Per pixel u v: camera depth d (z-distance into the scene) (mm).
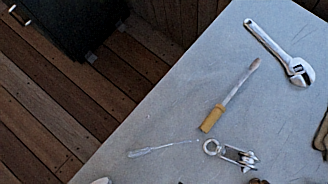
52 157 1659
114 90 1743
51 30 1411
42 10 1289
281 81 676
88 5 1505
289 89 670
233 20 728
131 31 1843
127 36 1836
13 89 1793
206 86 686
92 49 1792
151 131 666
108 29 1789
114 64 1789
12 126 1728
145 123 673
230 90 679
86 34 1648
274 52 687
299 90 667
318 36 700
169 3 1415
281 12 725
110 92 1741
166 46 1797
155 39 1815
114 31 1852
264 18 724
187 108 675
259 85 677
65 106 1738
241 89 678
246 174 626
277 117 654
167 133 662
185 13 1379
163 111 677
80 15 1506
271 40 696
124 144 663
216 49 710
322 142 615
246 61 696
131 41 1824
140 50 1803
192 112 672
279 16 722
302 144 634
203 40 719
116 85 1751
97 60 1805
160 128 667
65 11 1403
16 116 1743
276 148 636
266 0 737
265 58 695
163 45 1800
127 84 1747
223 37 718
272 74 682
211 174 631
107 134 1672
